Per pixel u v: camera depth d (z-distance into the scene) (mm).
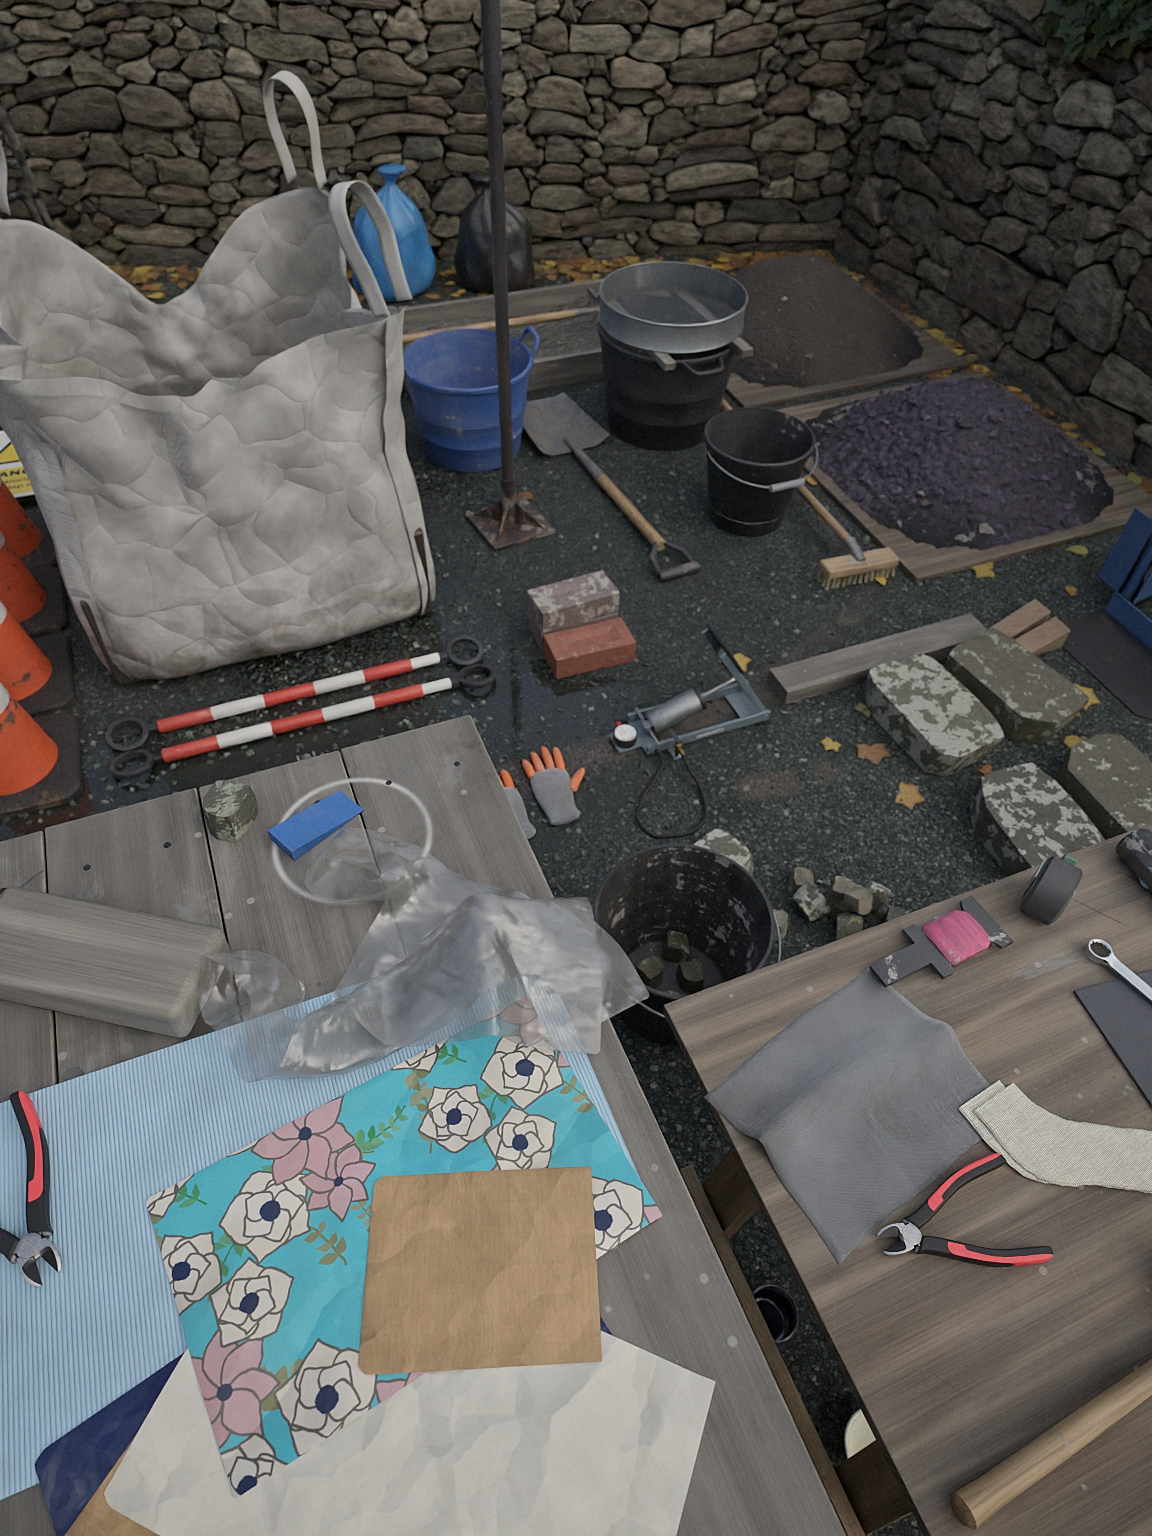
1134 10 2807
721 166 4011
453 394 2790
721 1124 980
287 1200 755
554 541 2809
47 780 2132
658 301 3174
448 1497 637
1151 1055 1030
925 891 2031
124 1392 671
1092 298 3162
